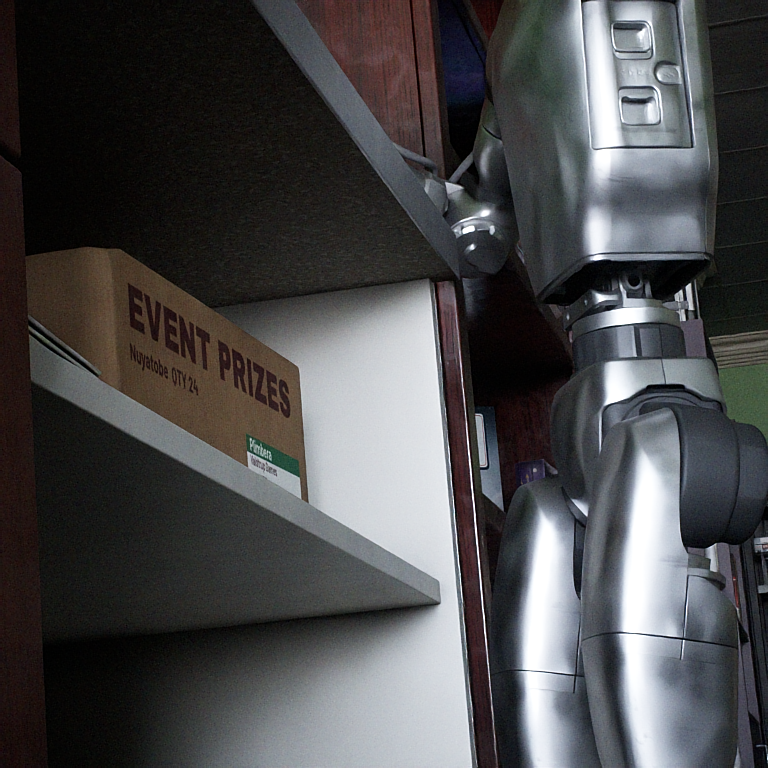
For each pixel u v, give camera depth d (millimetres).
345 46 2098
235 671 1682
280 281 1689
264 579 1447
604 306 1671
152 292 1291
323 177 1448
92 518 1161
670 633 1460
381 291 1720
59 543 1233
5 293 739
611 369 1604
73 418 917
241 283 1686
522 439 3100
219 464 1095
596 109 1619
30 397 750
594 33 1632
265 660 1679
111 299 1229
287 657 1675
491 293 2660
